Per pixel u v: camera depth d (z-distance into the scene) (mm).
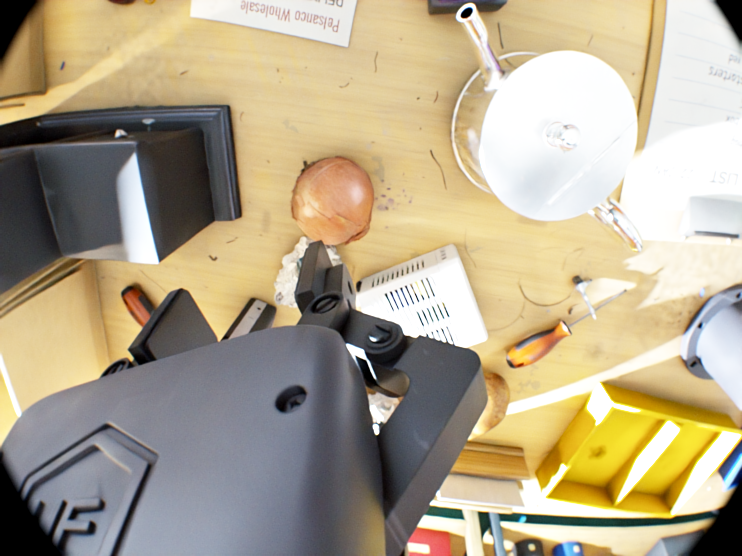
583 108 220
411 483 63
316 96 326
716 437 440
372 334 95
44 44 317
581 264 369
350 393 64
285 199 366
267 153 349
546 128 226
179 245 299
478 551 1463
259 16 301
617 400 398
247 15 301
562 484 481
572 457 423
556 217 248
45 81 333
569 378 425
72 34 313
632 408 388
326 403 59
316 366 65
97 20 308
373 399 428
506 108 224
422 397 78
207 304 422
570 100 219
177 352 135
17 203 232
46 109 344
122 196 252
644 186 328
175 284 415
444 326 367
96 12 305
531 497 514
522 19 289
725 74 279
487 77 238
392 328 96
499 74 237
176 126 325
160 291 421
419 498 66
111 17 307
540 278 378
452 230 365
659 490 494
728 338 340
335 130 337
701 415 415
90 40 316
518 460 457
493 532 1565
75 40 316
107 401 73
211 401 64
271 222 376
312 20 300
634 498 484
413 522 66
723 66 277
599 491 484
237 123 340
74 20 308
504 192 245
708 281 364
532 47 297
